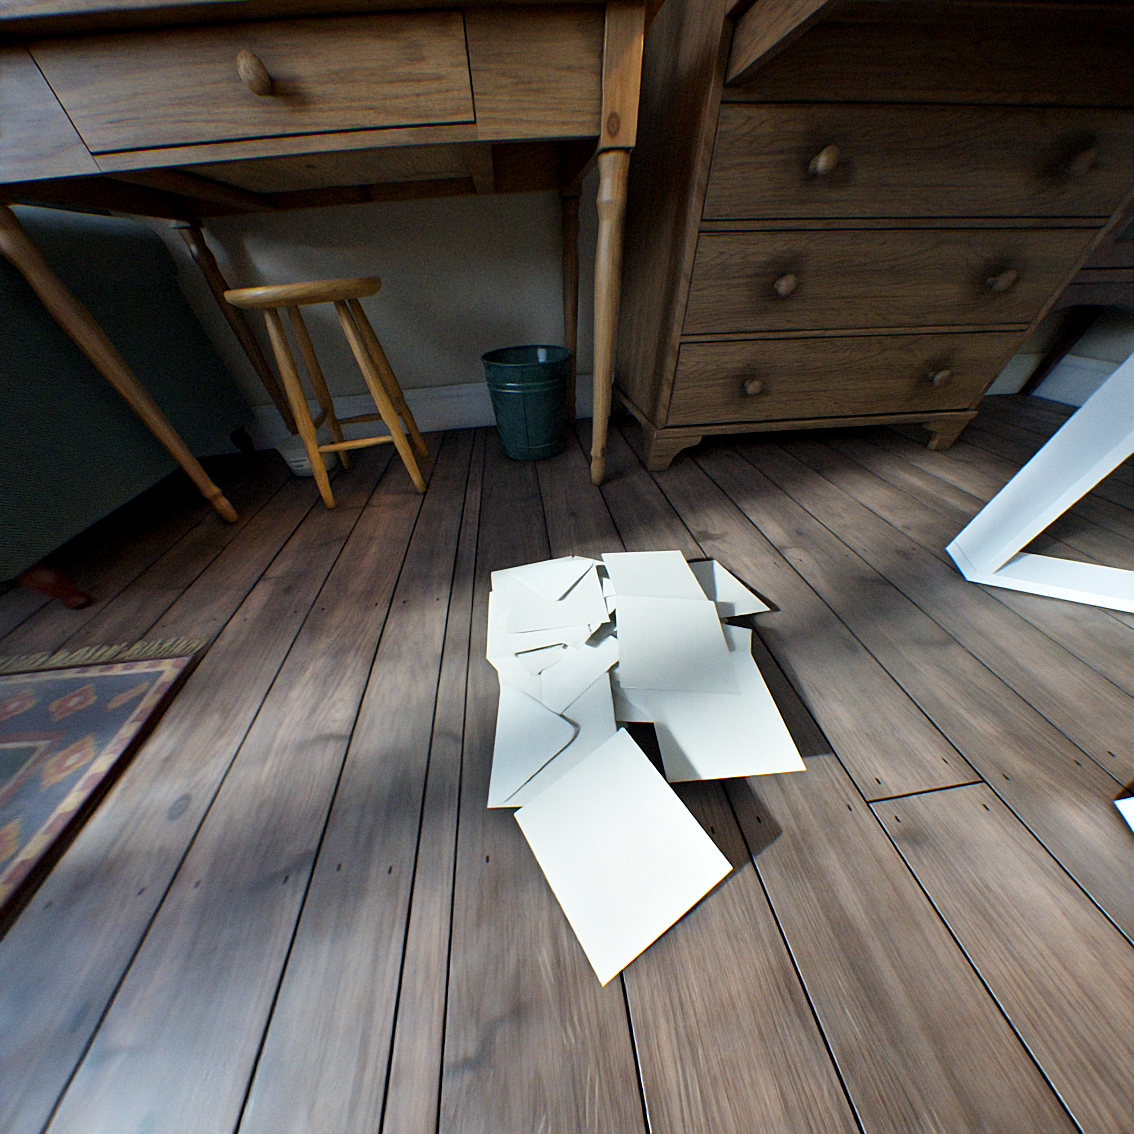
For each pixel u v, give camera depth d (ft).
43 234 1.928
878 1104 0.749
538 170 2.619
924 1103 0.745
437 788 1.320
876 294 2.321
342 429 4.037
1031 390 4.339
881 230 2.073
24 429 1.858
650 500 2.777
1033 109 1.747
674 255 2.224
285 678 1.713
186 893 1.098
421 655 1.785
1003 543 1.777
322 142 1.523
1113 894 0.972
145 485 2.490
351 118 1.481
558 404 3.095
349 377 3.724
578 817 1.146
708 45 1.607
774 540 2.334
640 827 1.092
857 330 2.477
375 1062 0.835
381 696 1.621
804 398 2.805
